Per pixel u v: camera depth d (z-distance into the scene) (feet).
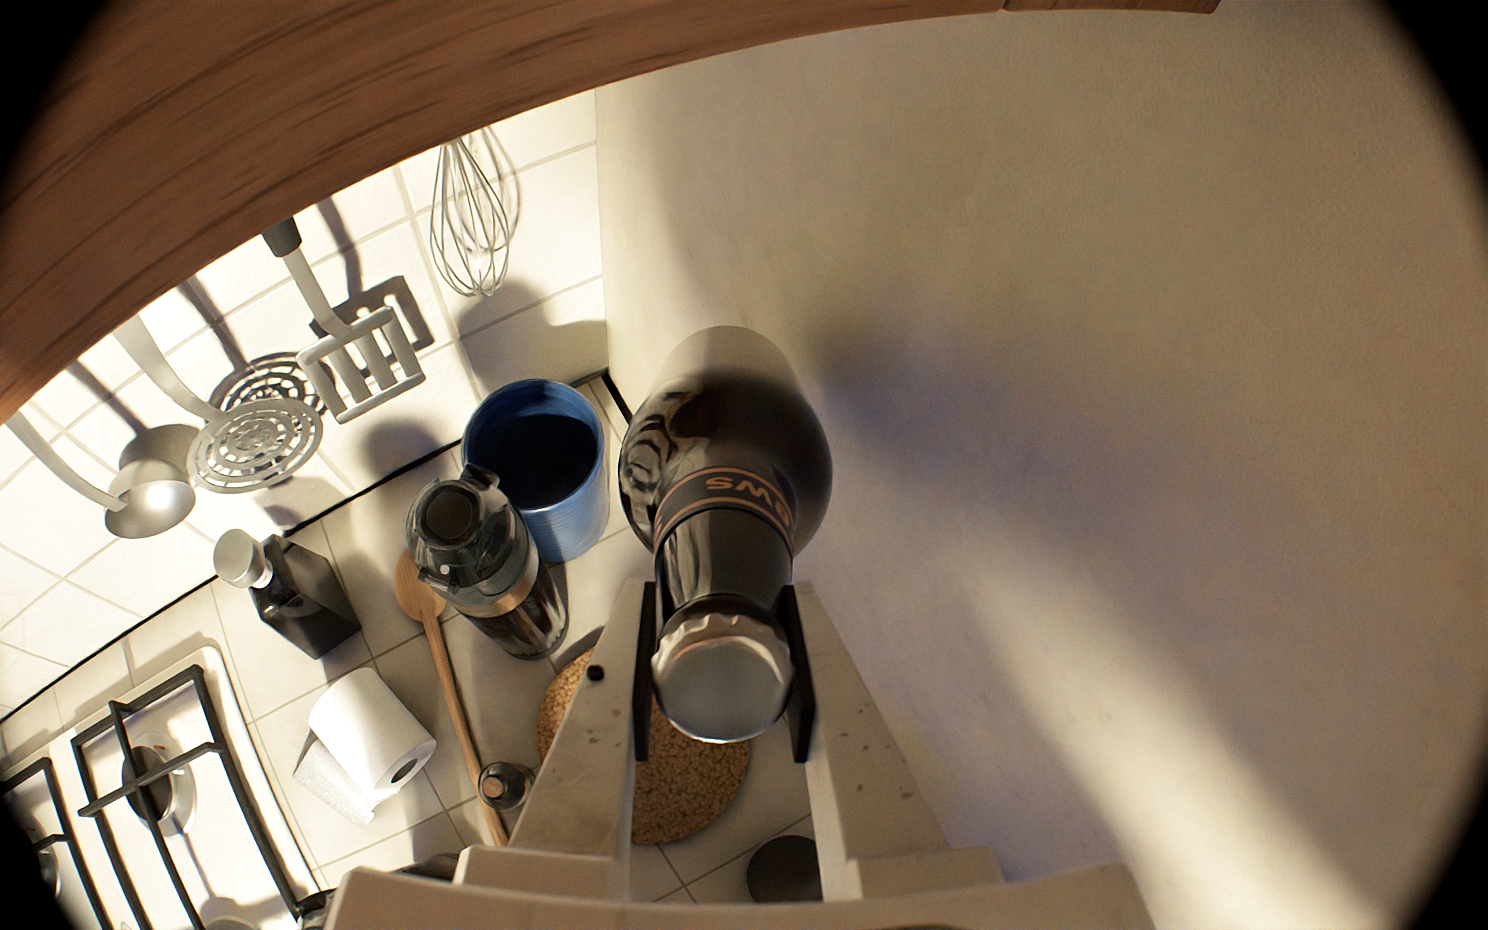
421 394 1.902
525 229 1.593
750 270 1.121
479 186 1.390
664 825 1.848
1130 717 0.738
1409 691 0.359
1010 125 0.536
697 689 0.343
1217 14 0.310
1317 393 0.384
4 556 1.115
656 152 1.218
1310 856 0.497
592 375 2.415
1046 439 0.695
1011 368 0.696
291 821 1.704
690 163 1.121
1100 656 0.753
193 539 1.718
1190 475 0.535
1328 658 0.442
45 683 1.617
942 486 0.918
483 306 1.747
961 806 1.348
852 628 1.455
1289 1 0.256
